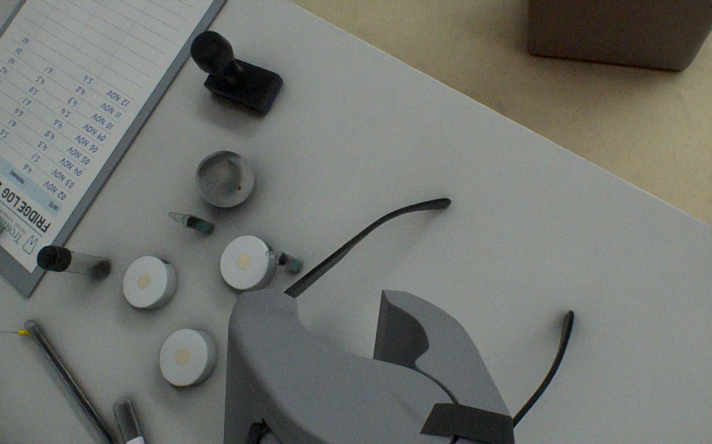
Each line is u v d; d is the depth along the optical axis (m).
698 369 0.293
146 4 0.481
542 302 0.325
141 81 0.459
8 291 0.446
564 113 1.260
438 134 0.372
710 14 0.996
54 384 0.409
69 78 0.485
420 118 0.379
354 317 0.356
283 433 0.136
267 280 0.375
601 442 0.297
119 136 0.450
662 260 0.312
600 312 0.314
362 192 0.377
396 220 0.365
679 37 1.086
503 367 0.322
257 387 0.149
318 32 0.424
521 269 0.333
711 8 0.981
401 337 0.206
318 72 0.414
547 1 1.094
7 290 0.446
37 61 0.503
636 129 1.204
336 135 0.395
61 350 0.415
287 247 0.383
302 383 0.147
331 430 0.130
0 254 0.455
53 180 0.458
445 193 0.360
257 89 0.407
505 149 0.356
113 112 0.459
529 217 0.340
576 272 0.324
